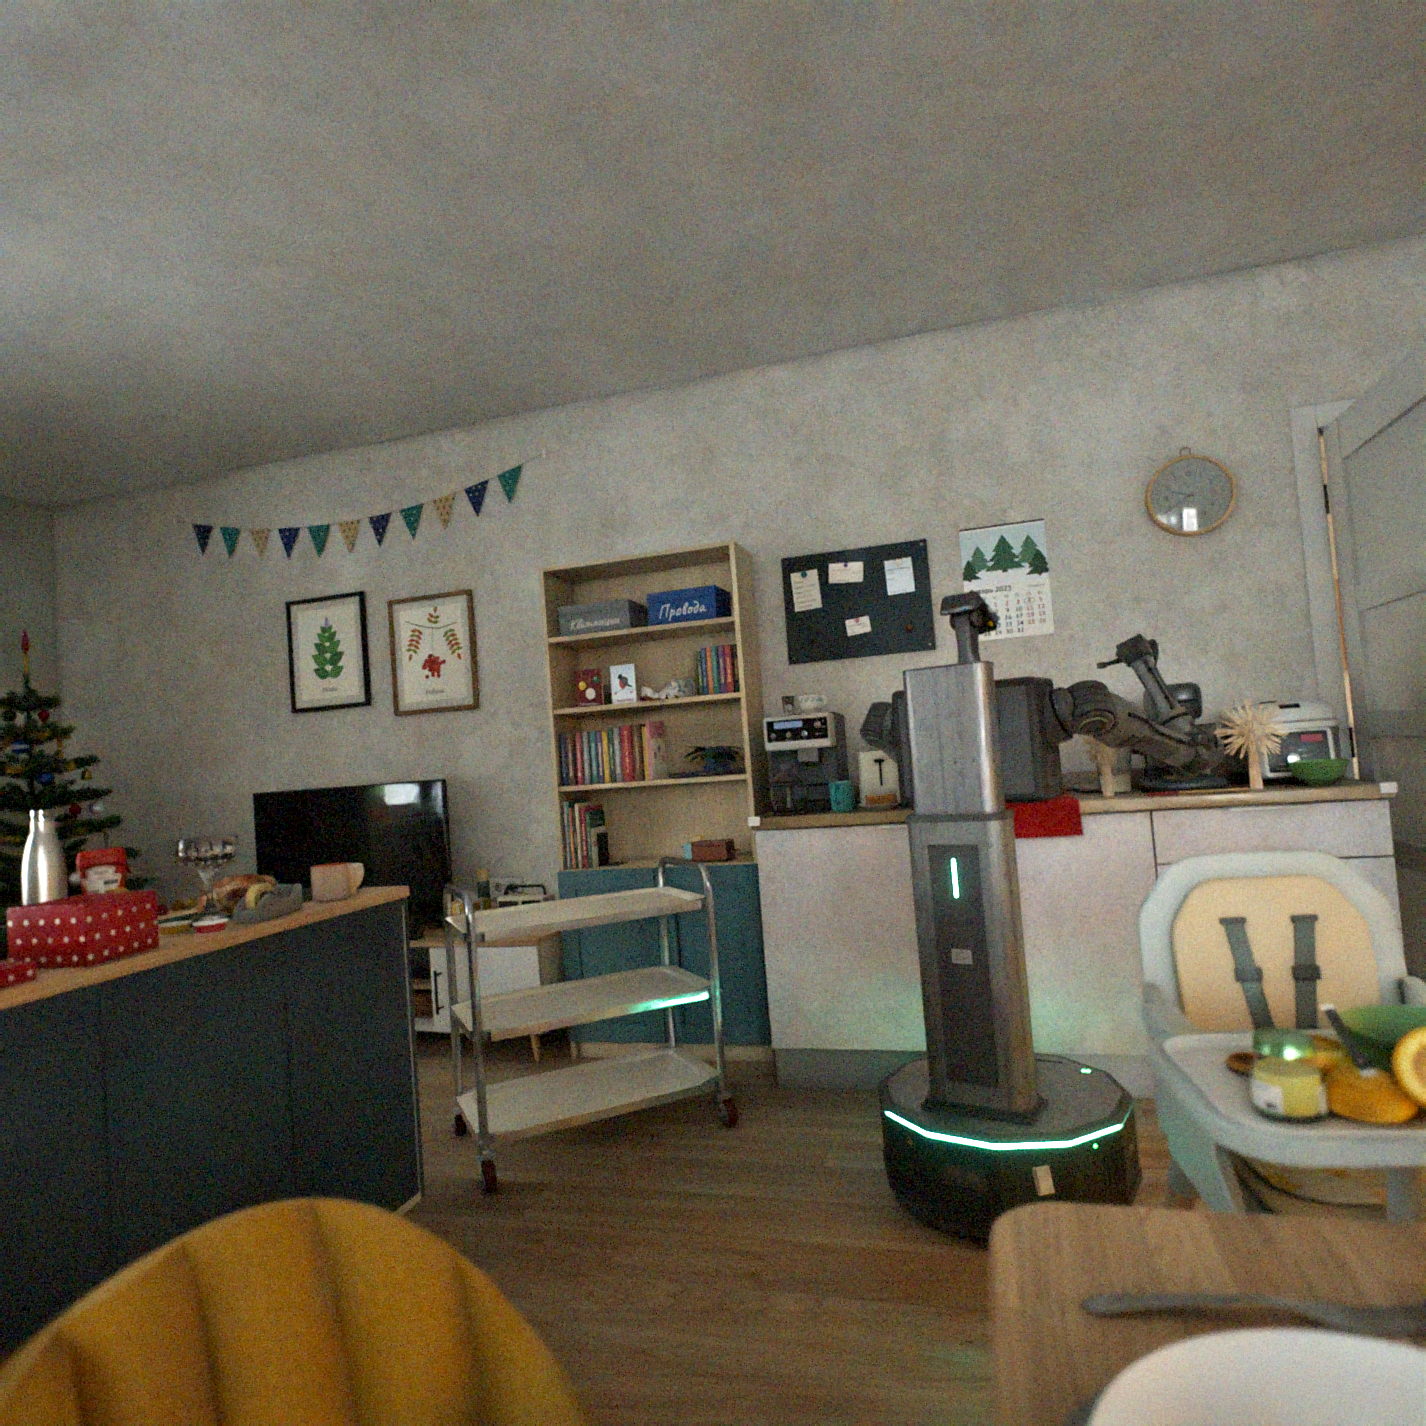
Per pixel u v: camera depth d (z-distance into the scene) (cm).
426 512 404.9
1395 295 301.2
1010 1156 192.6
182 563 443.4
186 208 238.5
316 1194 186.4
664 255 277.6
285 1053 182.1
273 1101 178.1
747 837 356.1
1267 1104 81.6
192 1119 160.1
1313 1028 121.1
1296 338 309.1
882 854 288.2
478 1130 249.6
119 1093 147.0
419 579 405.2
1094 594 325.7
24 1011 134.1
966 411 339.5
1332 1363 47.1
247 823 429.3
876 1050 293.0
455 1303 66.3
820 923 293.4
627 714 371.4
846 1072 295.5
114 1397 48.2
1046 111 226.0
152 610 448.1
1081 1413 47.6
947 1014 209.4
